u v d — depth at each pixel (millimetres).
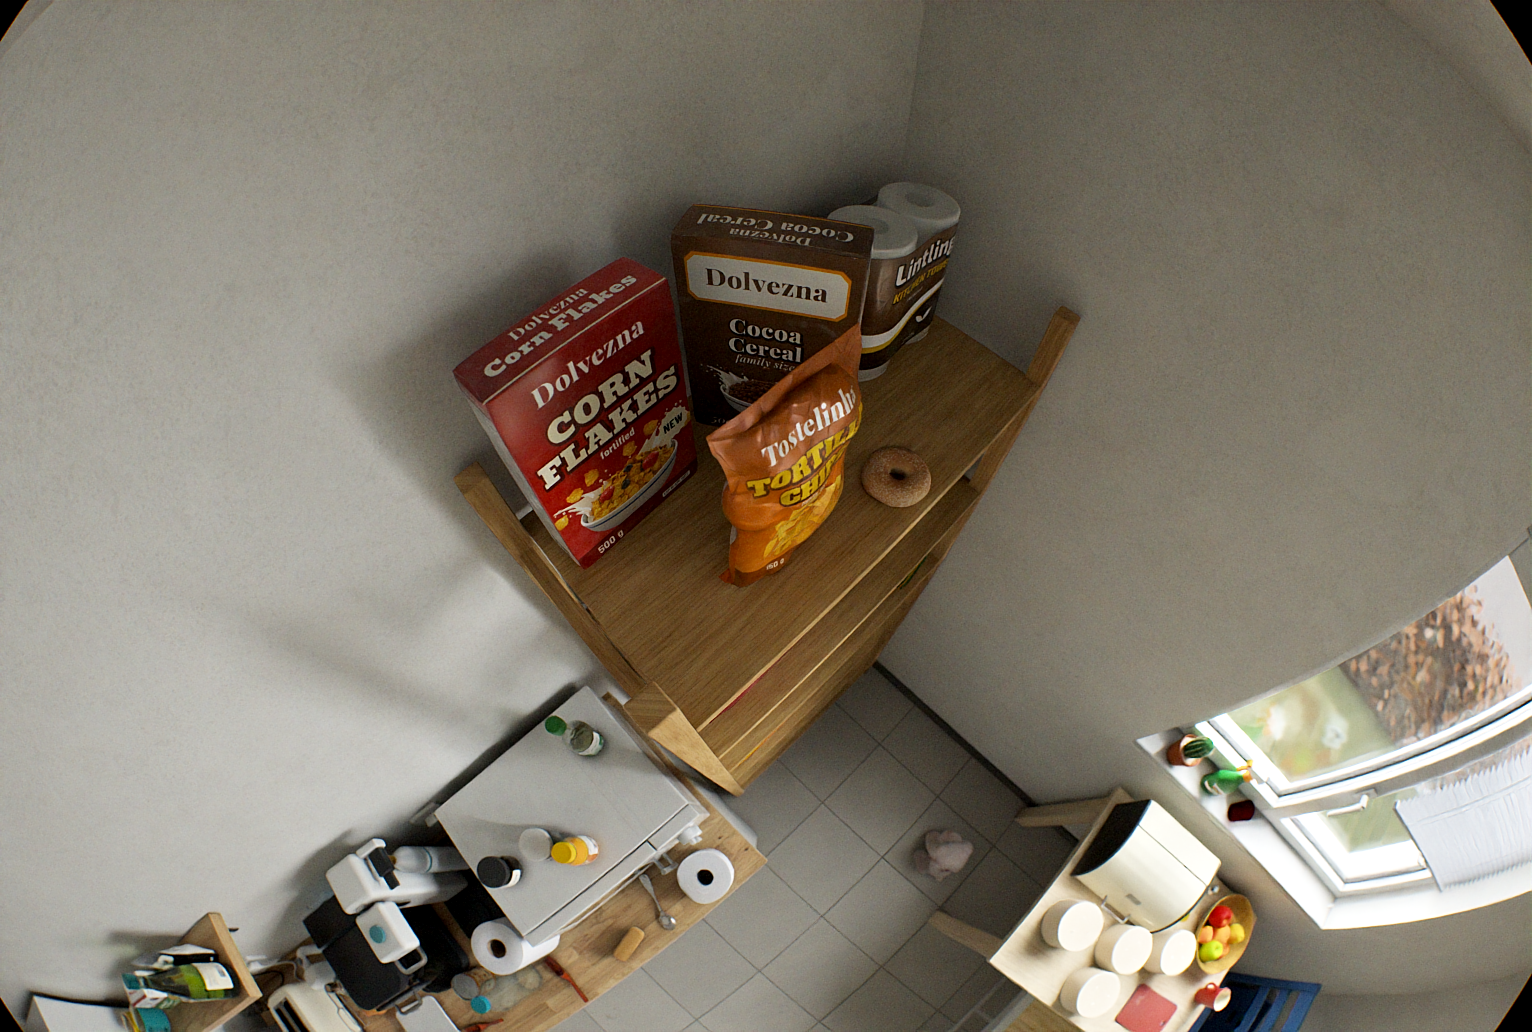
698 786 1402
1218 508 682
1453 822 345
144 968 341
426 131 302
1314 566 562
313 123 229
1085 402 793
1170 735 1171
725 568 630
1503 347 157
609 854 926
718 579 623
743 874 1132
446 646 732
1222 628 784
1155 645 957
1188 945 952
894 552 983
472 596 713
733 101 481
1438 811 401
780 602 609
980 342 890
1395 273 272
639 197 498
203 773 435
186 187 178
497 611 779
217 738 441
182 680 368
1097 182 544
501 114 336
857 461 703
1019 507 1070
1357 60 156
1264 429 549
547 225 448
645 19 347
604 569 629
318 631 518
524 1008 920
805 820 1971
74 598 217
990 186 672
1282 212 366
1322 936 746
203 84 139
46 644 189
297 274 297
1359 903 636
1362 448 419
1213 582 758
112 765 289
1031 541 1101
